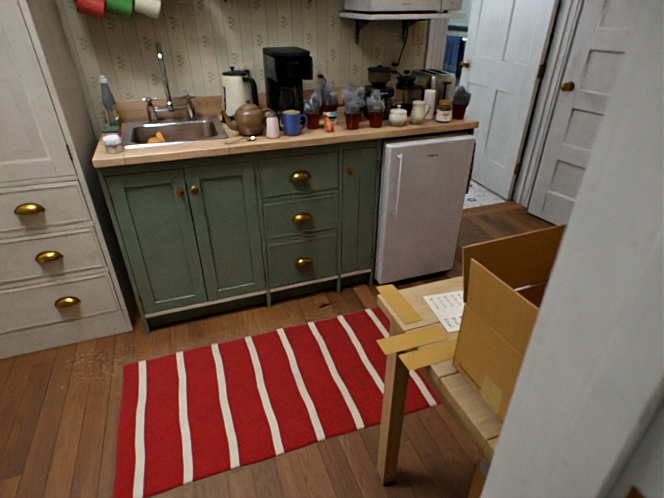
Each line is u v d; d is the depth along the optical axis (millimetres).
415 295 1104
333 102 2086
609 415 267
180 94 2141
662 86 216
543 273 873
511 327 698
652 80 220
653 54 217
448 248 2419
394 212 2163
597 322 276
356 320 2173
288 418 1667
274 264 2145
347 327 2126
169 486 1439
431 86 2158
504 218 3193
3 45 1431
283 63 1914
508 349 722
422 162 2073
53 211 1723
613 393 261
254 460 1517
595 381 272
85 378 1852
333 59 2313
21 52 1449
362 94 2040
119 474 1476
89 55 1940
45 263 1813
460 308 1055
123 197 1736
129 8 1760
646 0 222
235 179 1867
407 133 2006
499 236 2951
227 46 2109
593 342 281
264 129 1982
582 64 2650
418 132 2024
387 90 2065
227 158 1802
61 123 1586
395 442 1340
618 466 271
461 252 2765
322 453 1544
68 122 1618
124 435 1606
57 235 1772
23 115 1538
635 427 252
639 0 2327
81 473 1486
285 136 1882
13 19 1403
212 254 2008
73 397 1765
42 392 1789
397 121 1998
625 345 248
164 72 1815
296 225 2078
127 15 1776
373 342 2034
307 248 2166
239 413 1687
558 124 2877
